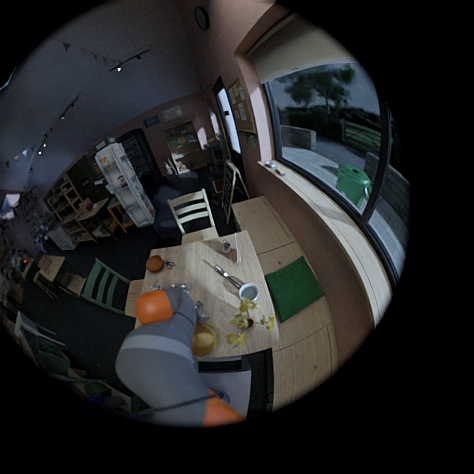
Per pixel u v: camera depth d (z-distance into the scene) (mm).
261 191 1504
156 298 276
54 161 3375
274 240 924
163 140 3995
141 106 3106
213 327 392
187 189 3227
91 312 1098
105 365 411
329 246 426
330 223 408
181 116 3524
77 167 1926
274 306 530
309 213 628
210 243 803
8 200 1942
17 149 1228
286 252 791
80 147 3656
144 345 109
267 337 266
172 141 3990
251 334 308
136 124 3615
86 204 2144
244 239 736
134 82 2103
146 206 1450
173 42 1128
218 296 514
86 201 2153
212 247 772
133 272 1637
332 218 418
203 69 1611
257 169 1432
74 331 742
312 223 603
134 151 3929
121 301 1255
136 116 3447
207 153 4253
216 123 3360
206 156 4317
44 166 3156
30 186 3445
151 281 686
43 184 4219
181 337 154
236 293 496
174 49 1372
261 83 710
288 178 846
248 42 351
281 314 439
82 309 1128
